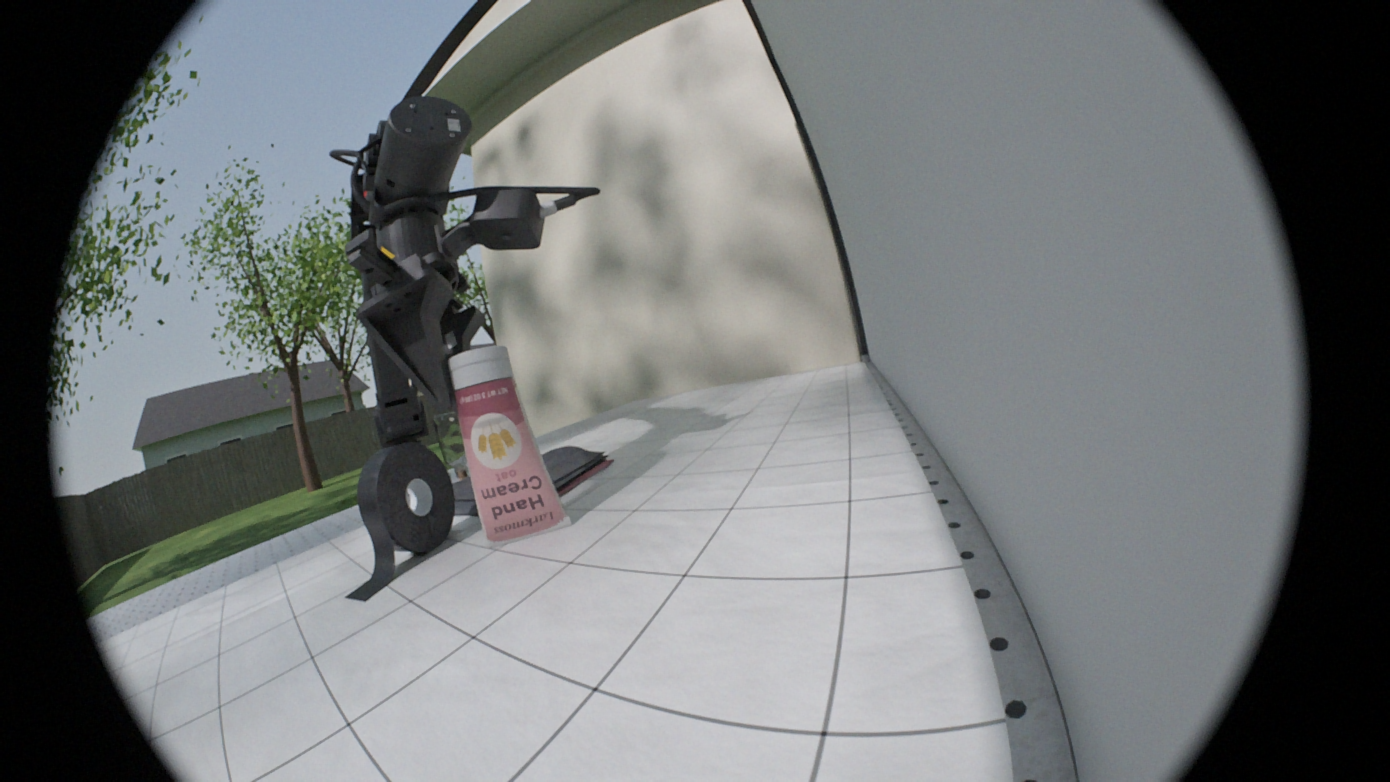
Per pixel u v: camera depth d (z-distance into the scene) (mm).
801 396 571
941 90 69
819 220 1014
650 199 1214
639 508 256
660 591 150
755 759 62
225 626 93
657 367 1333
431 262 199
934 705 59
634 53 1095
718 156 1087
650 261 1262
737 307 1176
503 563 201
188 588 121
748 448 349
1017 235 64
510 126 1398
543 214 239
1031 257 61
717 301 1198
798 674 88
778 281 1106
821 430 349
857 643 92
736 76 986
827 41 166
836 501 195
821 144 544
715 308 1205
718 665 100
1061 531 58
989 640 71
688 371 1288
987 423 116
